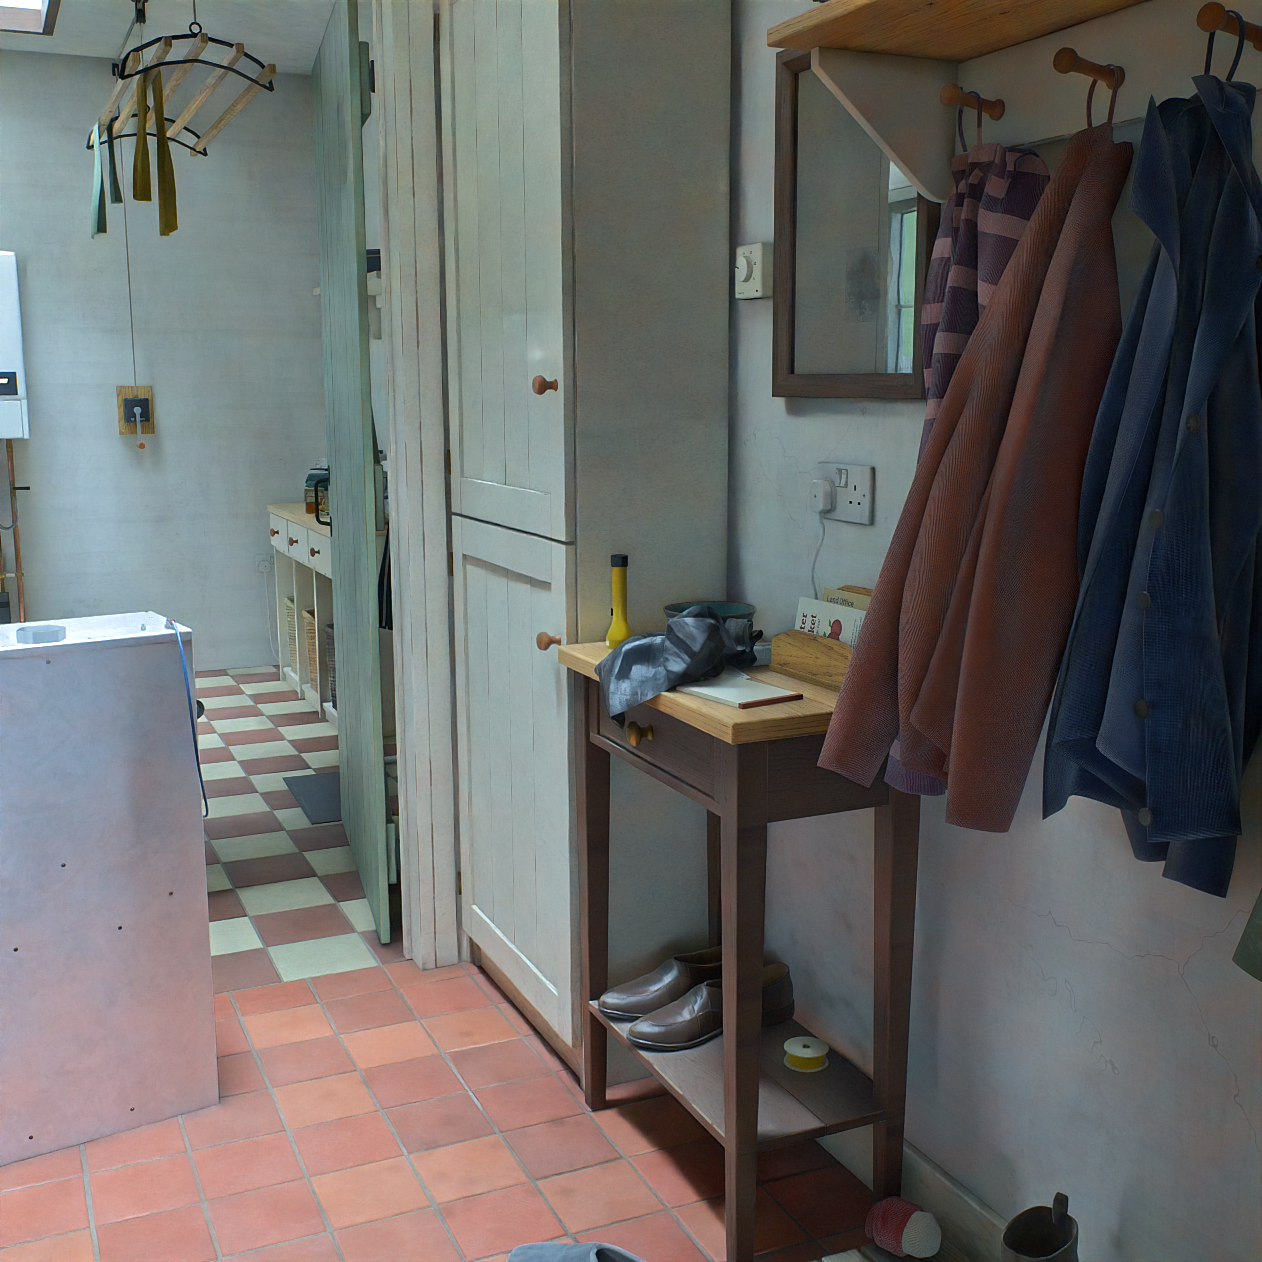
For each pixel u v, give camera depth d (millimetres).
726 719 1821
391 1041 2694
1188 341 1355
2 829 2200
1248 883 1497
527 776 2604
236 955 3102
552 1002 2549
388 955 3099
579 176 2244
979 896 1915
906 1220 1912
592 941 2380
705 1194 2182
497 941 2815
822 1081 2119
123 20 5090
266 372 6107
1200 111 1393
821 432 2188
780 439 2301
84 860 2277
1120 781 1485
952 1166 2018
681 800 2492
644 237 2305
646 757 2119
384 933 3134
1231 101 1325
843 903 2230
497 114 2492
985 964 1914
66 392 5791
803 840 2328
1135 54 1529
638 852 2471
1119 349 1419
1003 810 1518
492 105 2512
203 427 6034
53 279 5710
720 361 2395
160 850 2344
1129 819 1544
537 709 2530
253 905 3400
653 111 2279
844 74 1732
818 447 2199
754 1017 1913
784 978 2306
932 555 1541
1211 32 1368
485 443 2682
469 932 2983
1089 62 1530
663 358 2351
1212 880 1403
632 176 2280
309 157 6047
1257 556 1430
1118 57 1551
